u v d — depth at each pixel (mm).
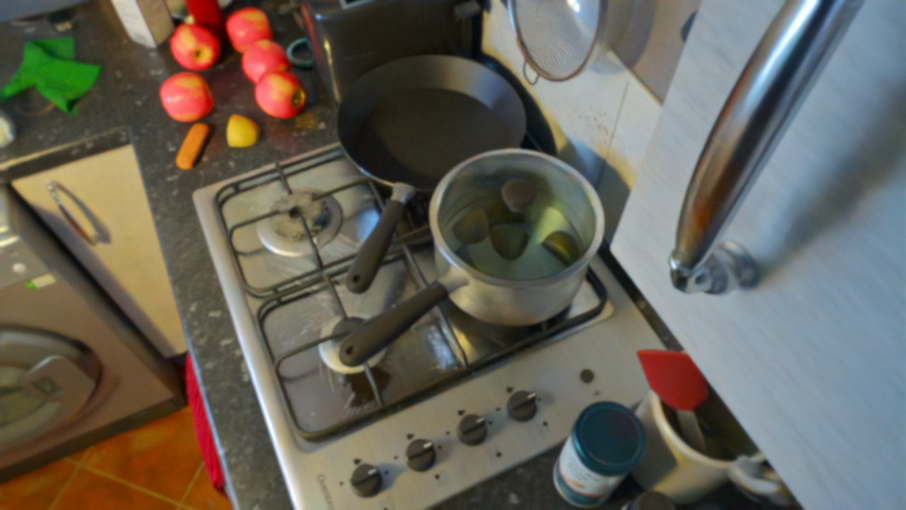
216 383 812
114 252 1294
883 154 153
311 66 1142
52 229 1228
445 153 964
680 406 620
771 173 188
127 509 1594
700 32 193
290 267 905
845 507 212
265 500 733
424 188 927
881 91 148
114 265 1322
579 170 938
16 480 1633
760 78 131
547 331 832
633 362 819
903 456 181
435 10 972
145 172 1008
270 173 989
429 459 732
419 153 965
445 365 822
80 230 1164
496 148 970
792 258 193
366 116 1007
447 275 746
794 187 182
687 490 679
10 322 1187
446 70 1029
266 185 989
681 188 230
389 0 937
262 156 1027
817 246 182
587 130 875
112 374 1454
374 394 799
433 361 825
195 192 977
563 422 776
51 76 1113
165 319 1531
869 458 194
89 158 1102
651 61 708
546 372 812
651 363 576
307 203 944
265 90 1019
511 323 795
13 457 1540
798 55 123
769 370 222
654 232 257
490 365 821
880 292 168
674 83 213
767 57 128
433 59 1023
